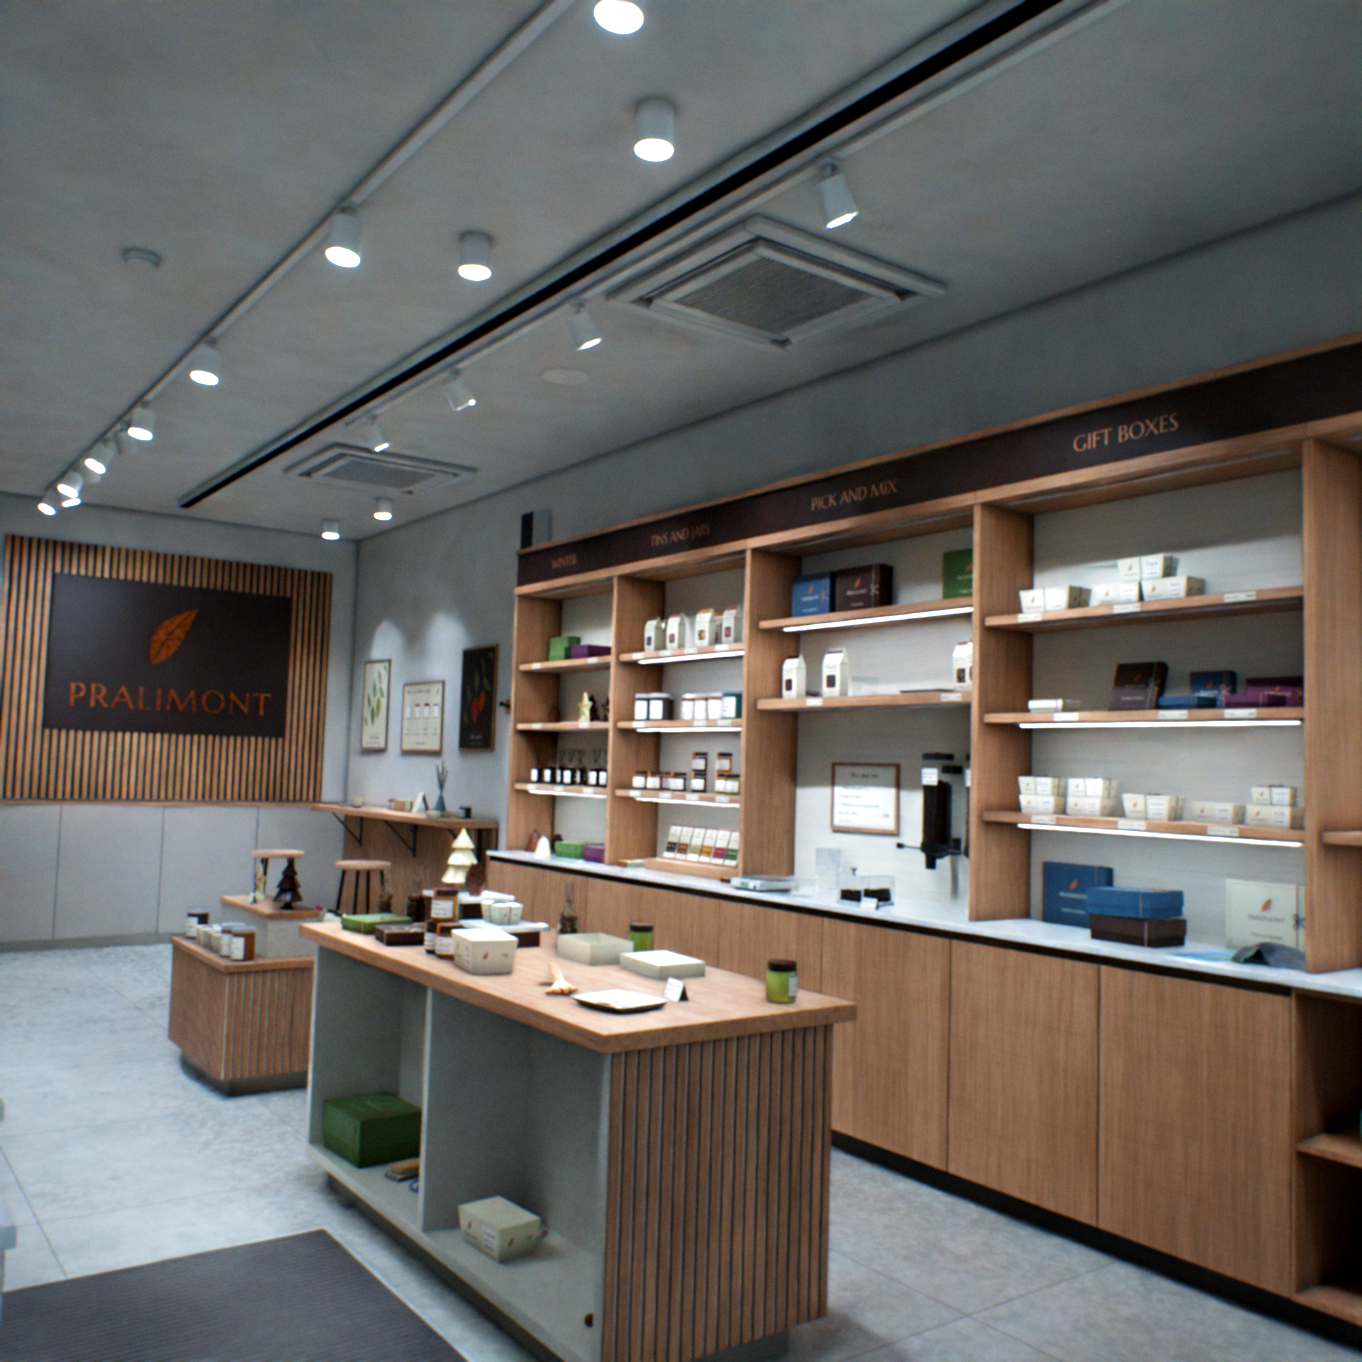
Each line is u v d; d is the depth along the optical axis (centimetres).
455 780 776.6
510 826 654.1
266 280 423.5
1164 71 285.5
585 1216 304.0
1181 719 344.1
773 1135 271.0
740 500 510.7
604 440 627.8
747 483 554.7
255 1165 395.3
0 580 794.0
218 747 868.6
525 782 660.5
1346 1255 311.5
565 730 622.9
